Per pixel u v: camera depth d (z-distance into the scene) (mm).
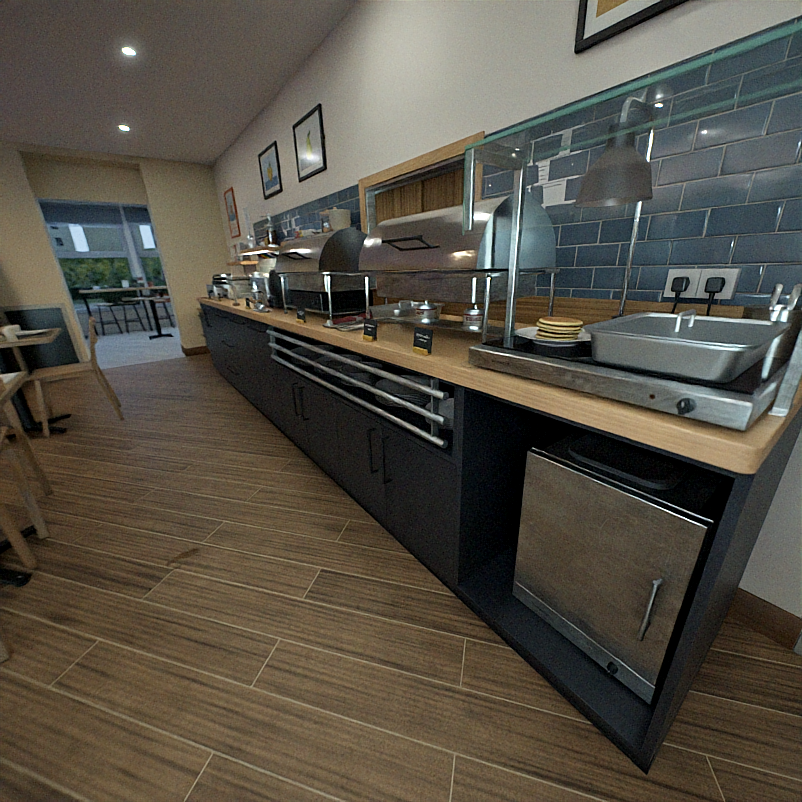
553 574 1002
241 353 2952
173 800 833
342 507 1834
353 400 1445
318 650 1151
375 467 1497
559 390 752
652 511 751
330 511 1807
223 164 4473
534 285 1192
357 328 1537
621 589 848
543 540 1002
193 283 5096
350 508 1825
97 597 1367
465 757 890
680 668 679
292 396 2153
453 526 1154
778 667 1060
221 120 3436
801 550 1040
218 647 1170
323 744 923
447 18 1546
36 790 857
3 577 1425
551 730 935
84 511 1871
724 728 927
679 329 700
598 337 701
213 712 998
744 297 1008
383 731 945
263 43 2293
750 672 1050
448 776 858
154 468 2263
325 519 1751
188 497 1959
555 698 1003
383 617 1252
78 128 3508
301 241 1934
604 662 941
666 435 586
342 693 1032
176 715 994
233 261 4652
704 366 582
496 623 1094
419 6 1644
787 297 943
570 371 718
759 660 1080
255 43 2290
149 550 1592
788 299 942
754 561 1134
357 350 1342
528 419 1213
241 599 1339
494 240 959
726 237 1008
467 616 1245
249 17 2053
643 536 778
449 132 1675
